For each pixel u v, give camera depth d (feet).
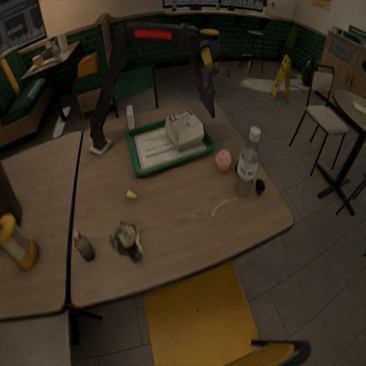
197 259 1.676
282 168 5.937
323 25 8.998
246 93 9.184
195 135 2.448
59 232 1.820
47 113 8.775
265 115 7.919
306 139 6.961
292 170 5.883
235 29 10.986
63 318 2.098
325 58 8.305
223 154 2.224
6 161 2.604
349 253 4.000
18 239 1.393
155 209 2.002
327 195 5.216
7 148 7.066
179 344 2.022
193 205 2.025
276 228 1.828
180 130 2.331
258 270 4.025
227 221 1.901
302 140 6.906
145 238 1.805
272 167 5.963
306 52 11.097
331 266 3.871
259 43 12.003
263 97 9.006
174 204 2.037
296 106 8.662
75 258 1.658
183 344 2.023
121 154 2.533
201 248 1.739
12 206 1.737
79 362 2.870
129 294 1.492
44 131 7.747
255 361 1.308
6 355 1.657
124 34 1.649
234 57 12.278
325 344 2.872
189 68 11.272
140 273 1.601
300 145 6.704
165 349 1.979
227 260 1.688
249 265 4.111
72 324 3.186
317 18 9.237
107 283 1.536
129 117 2.655
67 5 7.289
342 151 6.593
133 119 2.889
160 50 10.651
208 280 2.500
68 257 1.683
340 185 5.086
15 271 1.511
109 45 7.858
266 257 4.196
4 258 1.579
